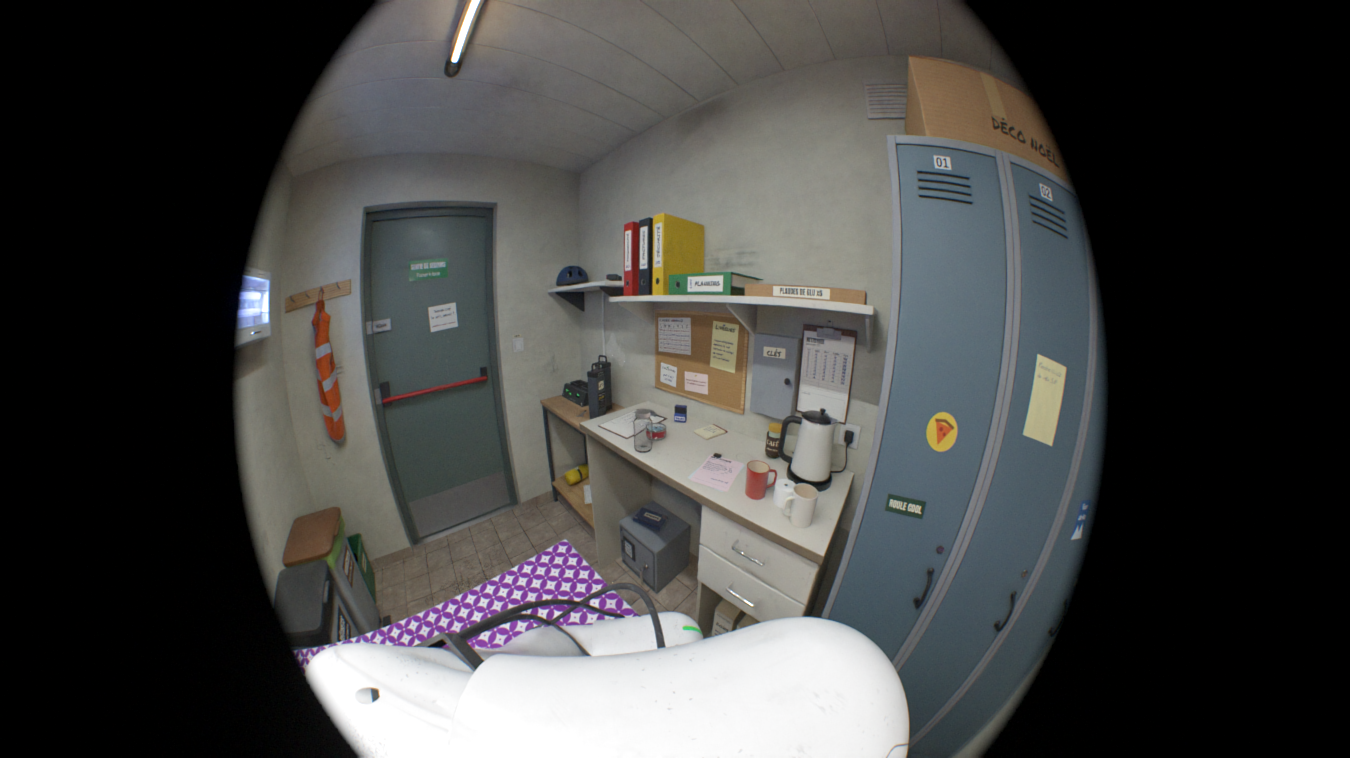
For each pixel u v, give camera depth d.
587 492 2.191
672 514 1.797
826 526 0.758
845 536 1.068
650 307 1.682
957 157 0.312
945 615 0.419
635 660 0.088
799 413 1.169
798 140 0.949
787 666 0.073
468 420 1.887
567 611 0.339
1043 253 0.200
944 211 0.371
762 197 1.120
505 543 1.813
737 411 1.379
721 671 0.077
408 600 1.131
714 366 1.434
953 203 0.351
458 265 1.655
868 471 0.578
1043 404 0.248
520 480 2.134
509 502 2.219
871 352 0.923
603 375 1.727
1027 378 0.281
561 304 2.195
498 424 2.055
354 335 1.073
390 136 0.833
